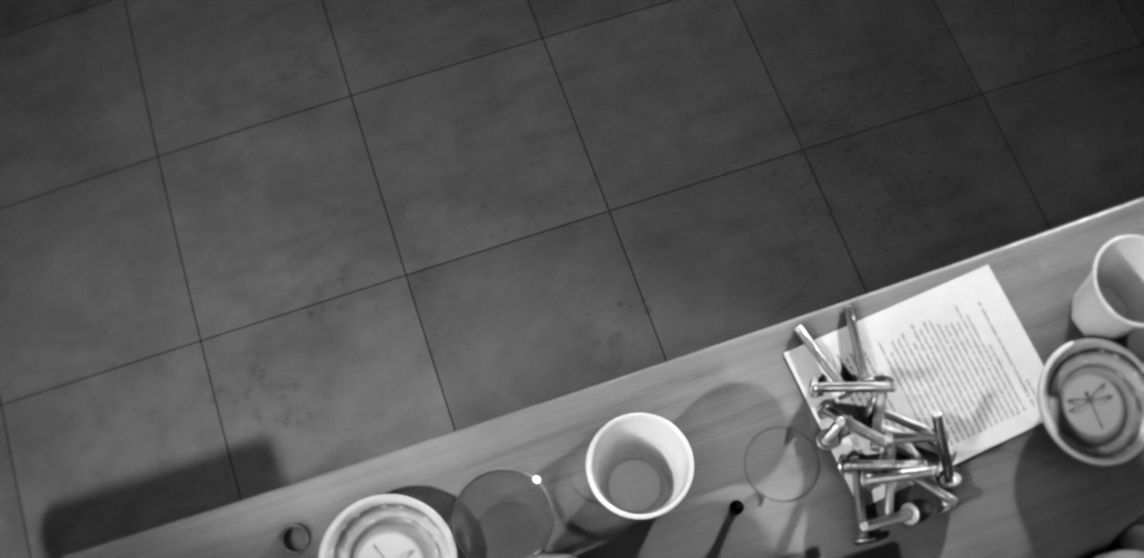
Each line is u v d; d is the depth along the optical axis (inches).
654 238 67.73
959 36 72.33
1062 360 34.42
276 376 64.99
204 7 73.16
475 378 64.95
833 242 67.63
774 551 33.24
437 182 68.95
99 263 67.29
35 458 63.35
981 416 34.50
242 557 33.19
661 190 68.75
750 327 65.91
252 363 65.24
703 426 34.49
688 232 67.85
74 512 62.34
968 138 69.90
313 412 64.30
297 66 71.64
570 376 64.98
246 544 33.32
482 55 71.83
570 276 66.96
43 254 67.49
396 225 68.04
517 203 68.49
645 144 69.76
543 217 68.19
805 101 70.73
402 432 63.92
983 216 68.17
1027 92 71.00
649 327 65.92
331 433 63.90
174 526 33.48
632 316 66.14
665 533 33.43
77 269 67.17
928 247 67.51
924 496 33.74
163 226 68.07
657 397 34.79
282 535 33.16
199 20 72.84
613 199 68.56
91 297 66.58
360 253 67.46
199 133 70.12
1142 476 33.86
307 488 33.88
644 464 34.04
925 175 69.07
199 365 65.20
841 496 33.76
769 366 35.10
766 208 68.35
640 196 68.62
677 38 72.22
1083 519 33.45
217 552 33.23
